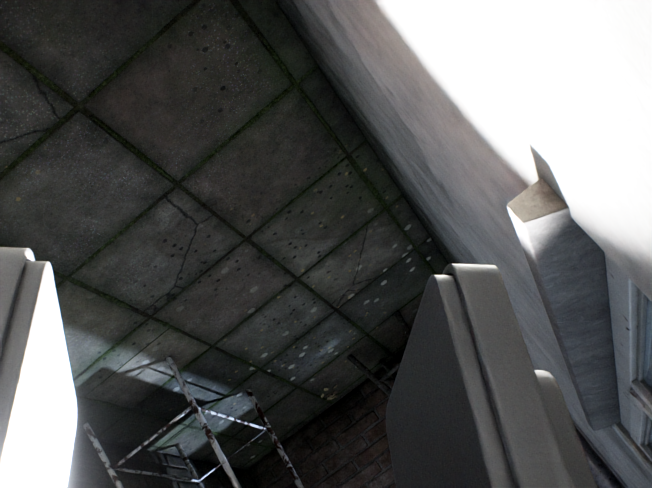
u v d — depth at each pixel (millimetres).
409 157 1491
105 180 1861
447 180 1202
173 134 1859
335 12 1000
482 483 70
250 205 2240
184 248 2240
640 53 311
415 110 979
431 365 87
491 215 1036
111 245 2062
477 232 1348
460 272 85
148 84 1700
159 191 1991
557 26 368
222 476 3689
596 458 3098
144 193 1968
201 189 2071
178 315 2508
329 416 3907
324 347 3307
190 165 1976
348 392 3906
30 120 1614
